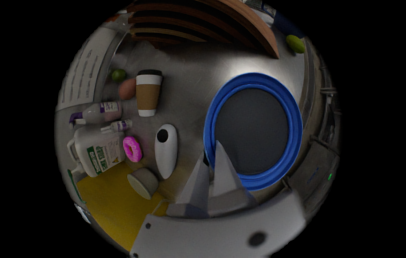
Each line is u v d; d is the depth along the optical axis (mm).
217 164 75
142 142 260
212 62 151
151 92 159
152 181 238
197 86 173
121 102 258
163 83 192
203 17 57
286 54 82
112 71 179
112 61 149
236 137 128
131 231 107
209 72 159
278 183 936
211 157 121
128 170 386
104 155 197
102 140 180
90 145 129
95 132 163
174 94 191
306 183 356
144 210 246
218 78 158
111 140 219
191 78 172
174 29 93
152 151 255
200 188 72
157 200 332
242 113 125
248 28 58
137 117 243
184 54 160
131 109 245
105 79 169
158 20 55
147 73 134
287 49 72
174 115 203
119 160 287
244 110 124
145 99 158
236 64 139
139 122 244
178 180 254
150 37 105
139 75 133
